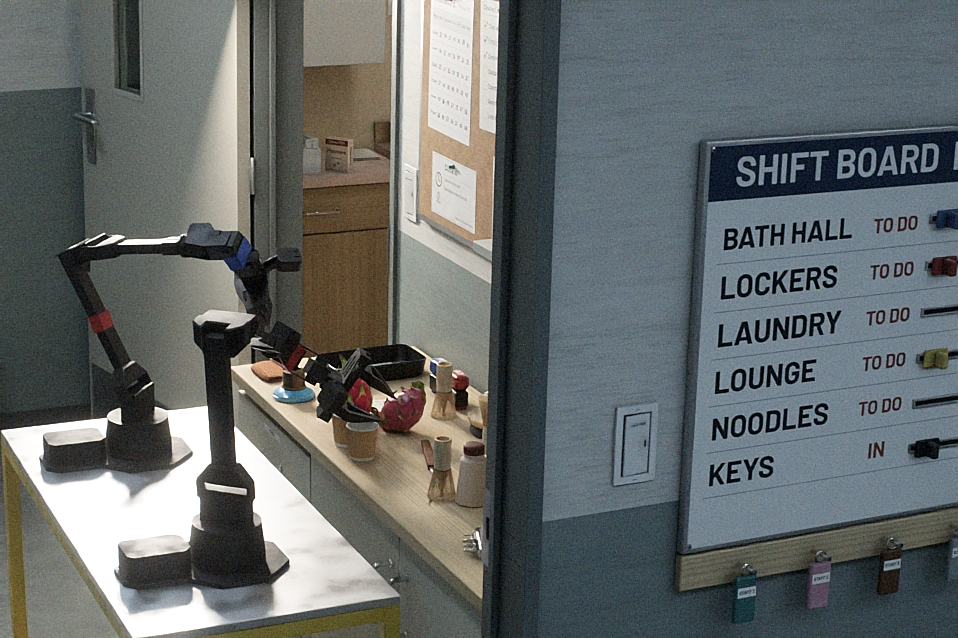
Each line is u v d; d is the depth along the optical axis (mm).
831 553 3045
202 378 5633
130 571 3354
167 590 3352
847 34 2821
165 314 5758
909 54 2878
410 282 4425
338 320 6313
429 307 4340
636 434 2841
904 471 3064
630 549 2902
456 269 4186
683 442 2884
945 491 3112
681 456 2896
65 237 6235
